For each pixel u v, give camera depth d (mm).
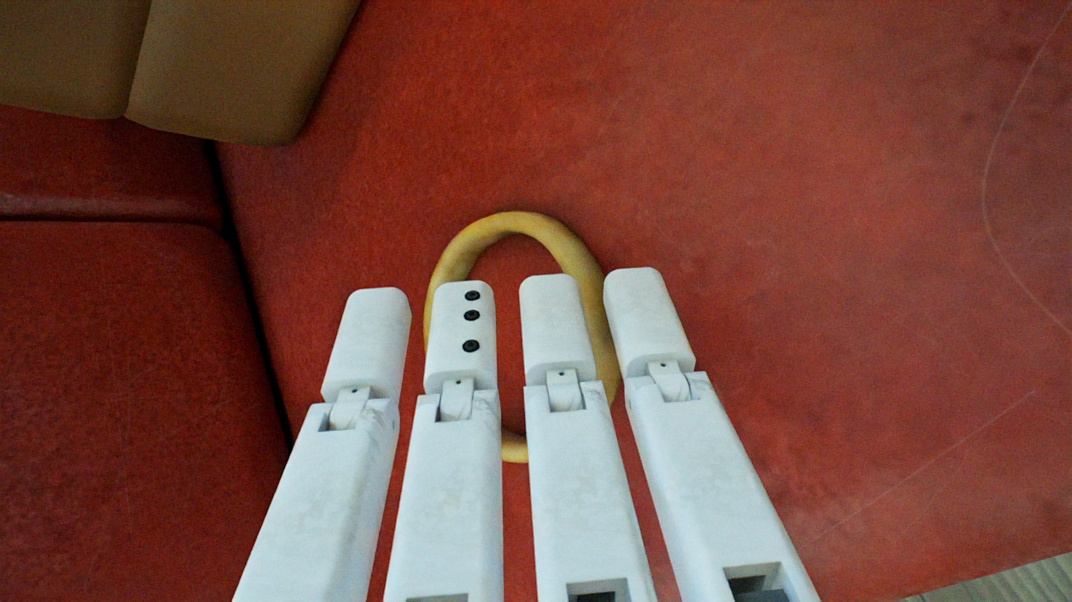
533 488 81
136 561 210
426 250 209
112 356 247
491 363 106
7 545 192
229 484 244
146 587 207
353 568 73
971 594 451
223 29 208
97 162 297
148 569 211
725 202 131
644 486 146
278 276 299
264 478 254
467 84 193
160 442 238
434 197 206
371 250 235
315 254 270
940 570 110
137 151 315
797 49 119
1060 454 93
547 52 168
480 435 89
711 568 68
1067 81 90
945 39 101
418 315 213
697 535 72
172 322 271
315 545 73
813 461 118
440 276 184
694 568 69
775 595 66
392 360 108
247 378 279
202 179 335
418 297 213
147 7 192
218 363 272
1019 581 430
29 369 226
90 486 215
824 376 116
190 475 237
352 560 73
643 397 95
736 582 76
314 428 92
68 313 247
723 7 130
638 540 72
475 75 190
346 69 249
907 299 106
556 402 98
